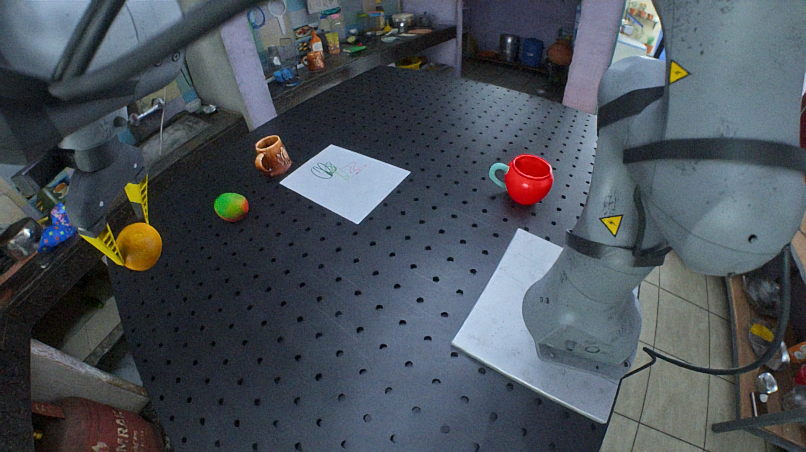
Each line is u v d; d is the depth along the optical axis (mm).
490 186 668
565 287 320
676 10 101
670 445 694
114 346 1034
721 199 100
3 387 282
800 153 69
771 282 865
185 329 445
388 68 1354
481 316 433
